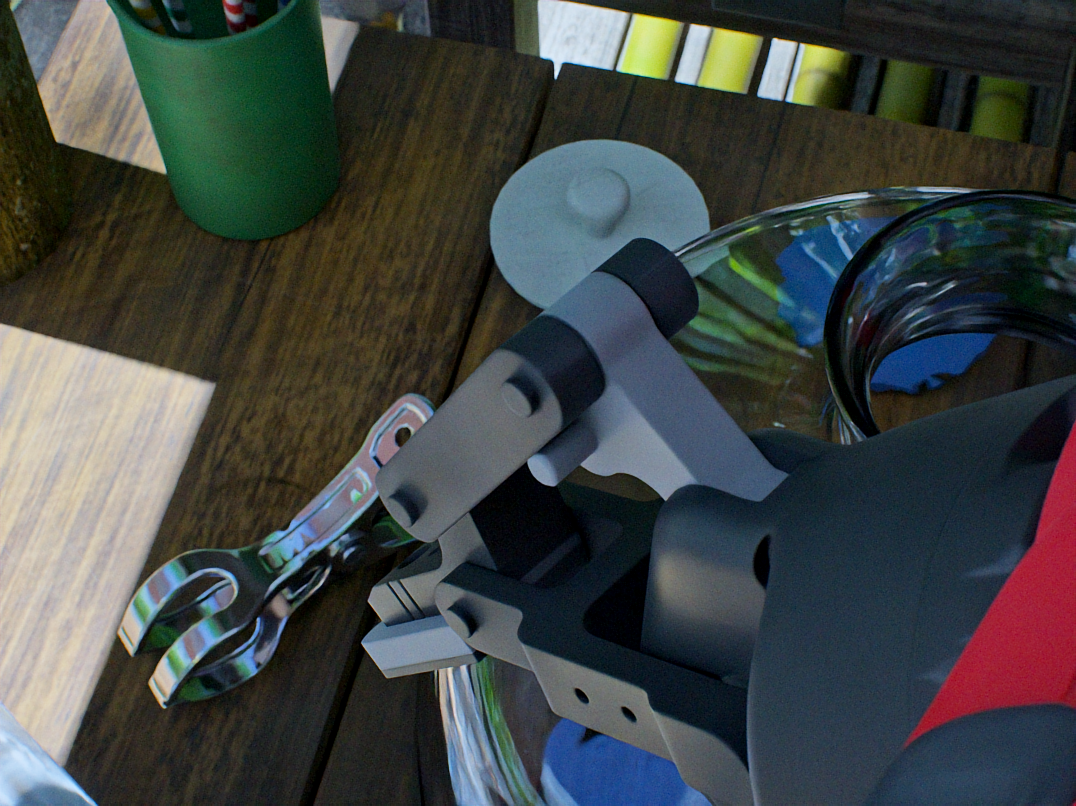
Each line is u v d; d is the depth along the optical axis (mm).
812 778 224
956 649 205
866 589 221
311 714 716
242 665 725
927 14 983
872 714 215
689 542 258
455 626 312
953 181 821
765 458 265
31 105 773
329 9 2080
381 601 344
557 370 258
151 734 714
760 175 825
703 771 269
